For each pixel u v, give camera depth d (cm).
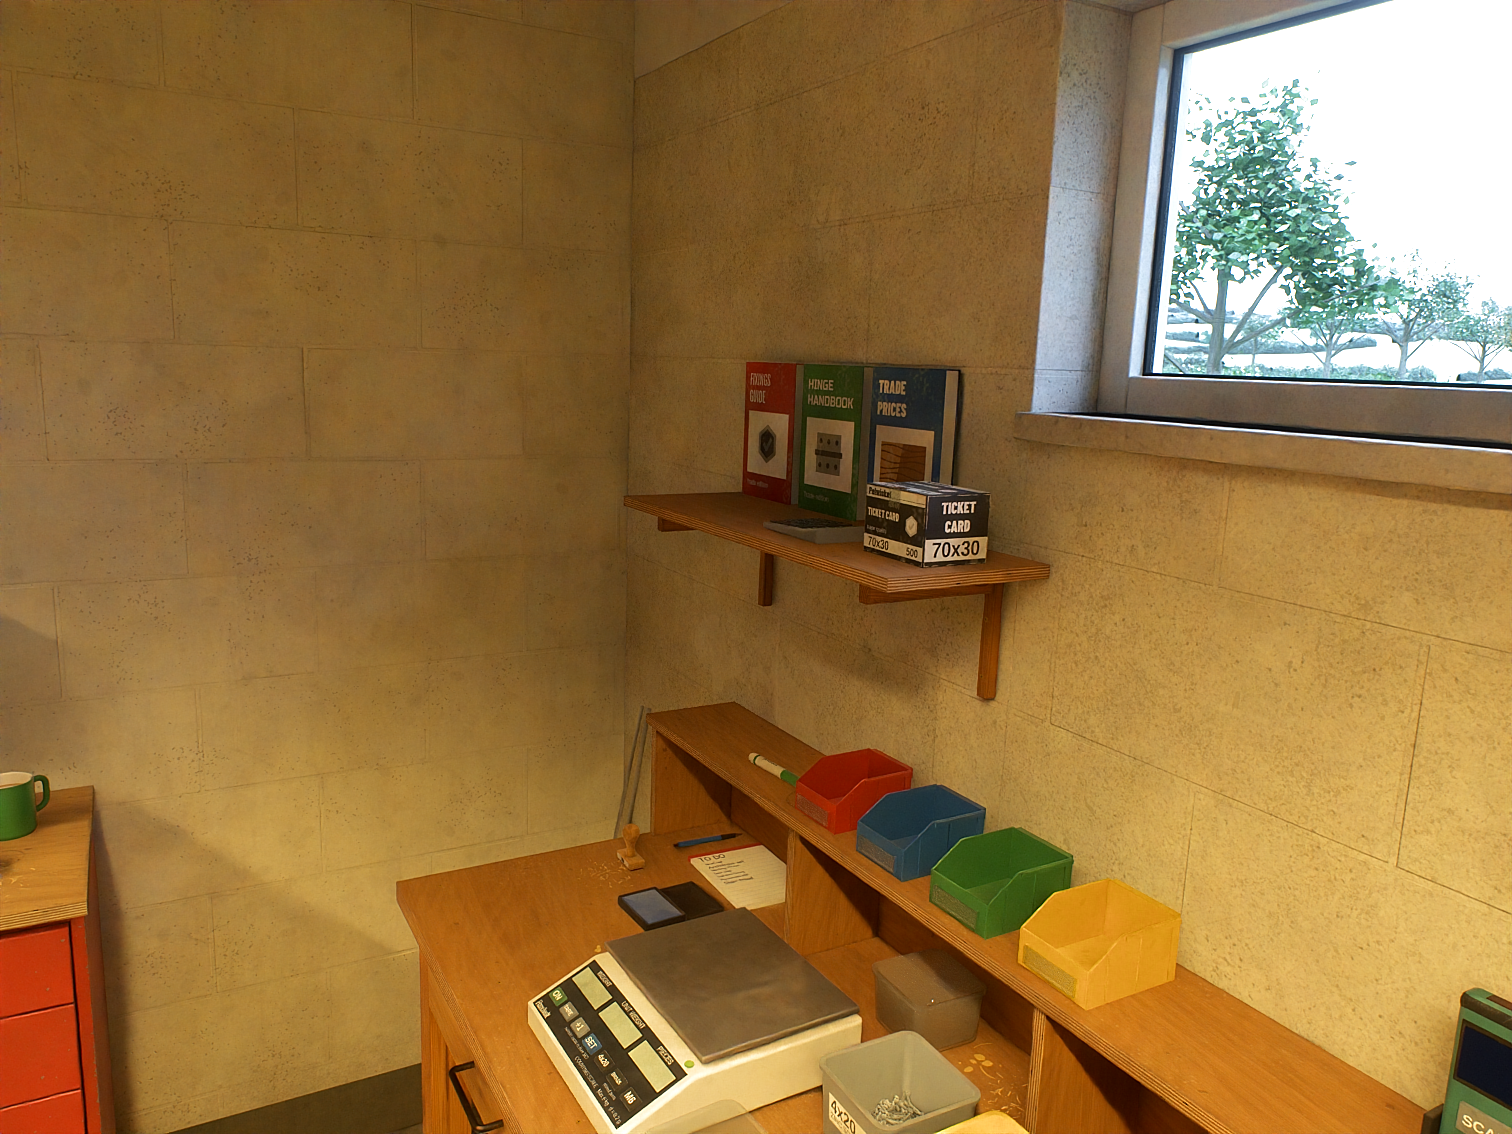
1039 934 125.3
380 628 234.5
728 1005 138.2
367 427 226.1
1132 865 131.3
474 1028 148.5
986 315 147.8
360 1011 247.1
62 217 194.5
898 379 159.9
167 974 225.4
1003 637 148.6
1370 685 104.6
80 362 199.6
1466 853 97.9
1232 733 118.2
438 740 245.1
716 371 215.7
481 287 232.5
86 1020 174.8
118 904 218.5
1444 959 100.1
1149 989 120.1
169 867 222.0
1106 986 116.4
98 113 194.5
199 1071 232.0
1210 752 120.8
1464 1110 89.4
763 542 151.7
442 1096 189.1
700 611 228.0
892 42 161.9
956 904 133.5
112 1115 213.9
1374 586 103.7
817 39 178.7
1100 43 136.6
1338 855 108.4
